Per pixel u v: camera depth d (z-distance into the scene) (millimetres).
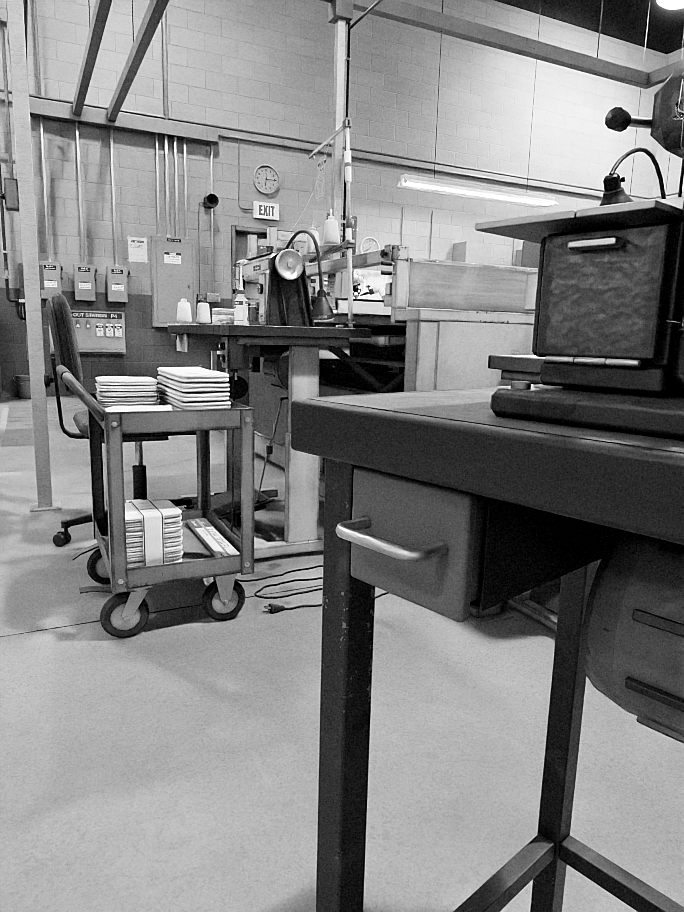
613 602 468
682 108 384
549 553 479
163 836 1044
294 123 8245
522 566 456
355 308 2992
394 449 416
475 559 424
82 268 7354
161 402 1991
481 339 2137
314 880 968
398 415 413
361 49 8457
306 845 1033
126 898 929
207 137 7692
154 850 1015
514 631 1808
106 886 948
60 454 4143
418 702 1445
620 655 462
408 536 440
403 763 1238
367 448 435
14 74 2562
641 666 451
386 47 8602
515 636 1778
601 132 10439
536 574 471
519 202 8918
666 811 1129
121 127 7293
